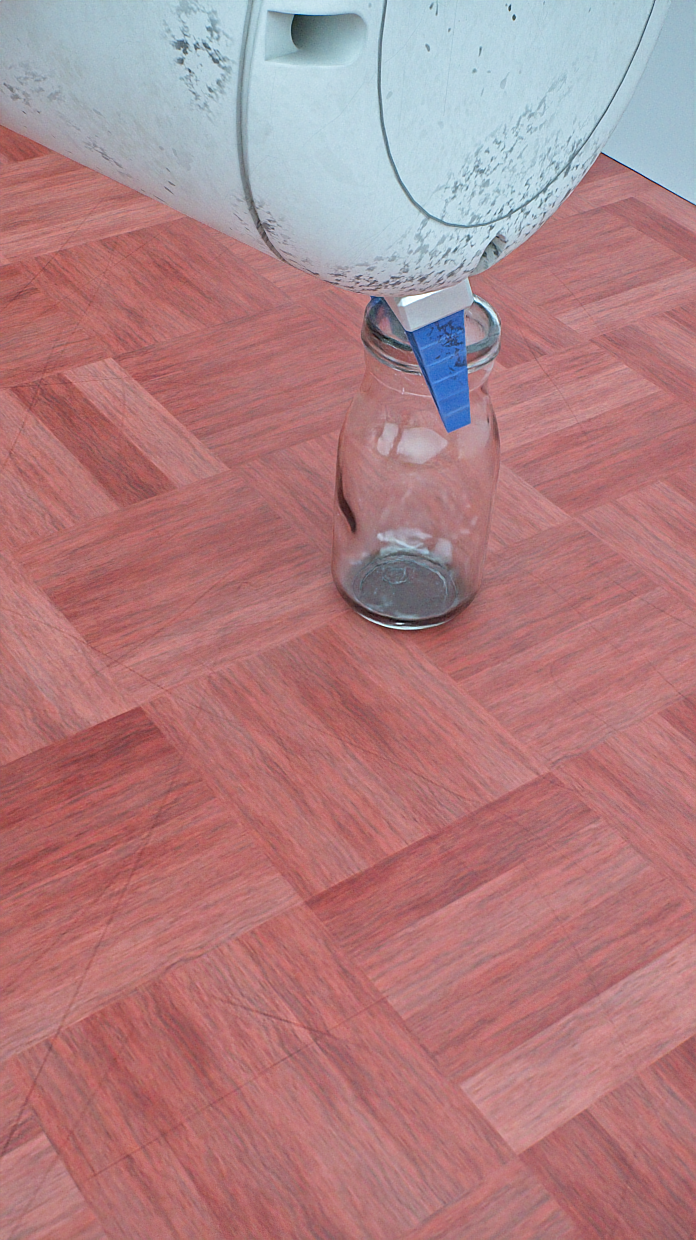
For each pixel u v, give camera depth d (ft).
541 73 0.735
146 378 2.301
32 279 2.505
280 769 1.714
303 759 1.728
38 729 1.740
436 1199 1.339
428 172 0.702
